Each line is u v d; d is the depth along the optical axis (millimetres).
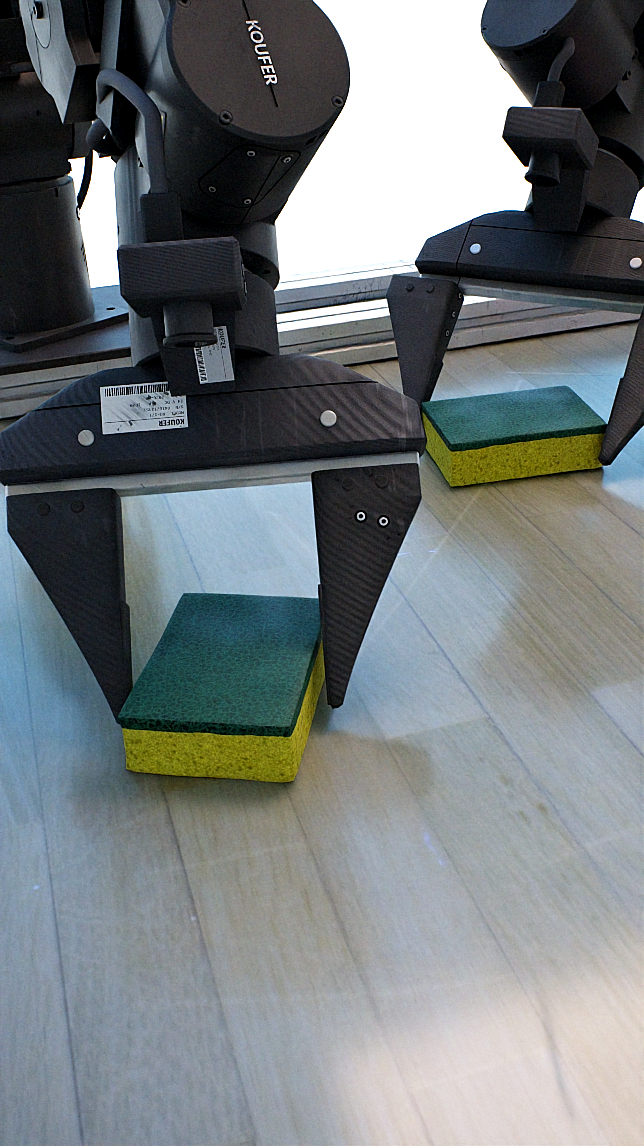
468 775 368
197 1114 268
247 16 347
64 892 333
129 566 501
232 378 385
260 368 399
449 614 453
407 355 598
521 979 297
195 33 339
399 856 338
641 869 328
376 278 777
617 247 561
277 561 498
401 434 395
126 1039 287
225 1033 287
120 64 377
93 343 660
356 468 397
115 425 394
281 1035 286
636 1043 278
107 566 392
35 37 428
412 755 378
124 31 372
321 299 778
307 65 351
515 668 418
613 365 685
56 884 336
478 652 428
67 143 638
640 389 543
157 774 377
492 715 394
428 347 594
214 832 351
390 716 397
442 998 293
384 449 400
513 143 529
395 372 695
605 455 544
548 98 533
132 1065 281
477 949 306
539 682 410
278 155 350
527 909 317
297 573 488
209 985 301
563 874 328
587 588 464
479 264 588
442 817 351
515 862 333
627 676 410
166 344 349
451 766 372
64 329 670
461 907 319
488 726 389
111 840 351
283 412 396
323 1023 288
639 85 574
